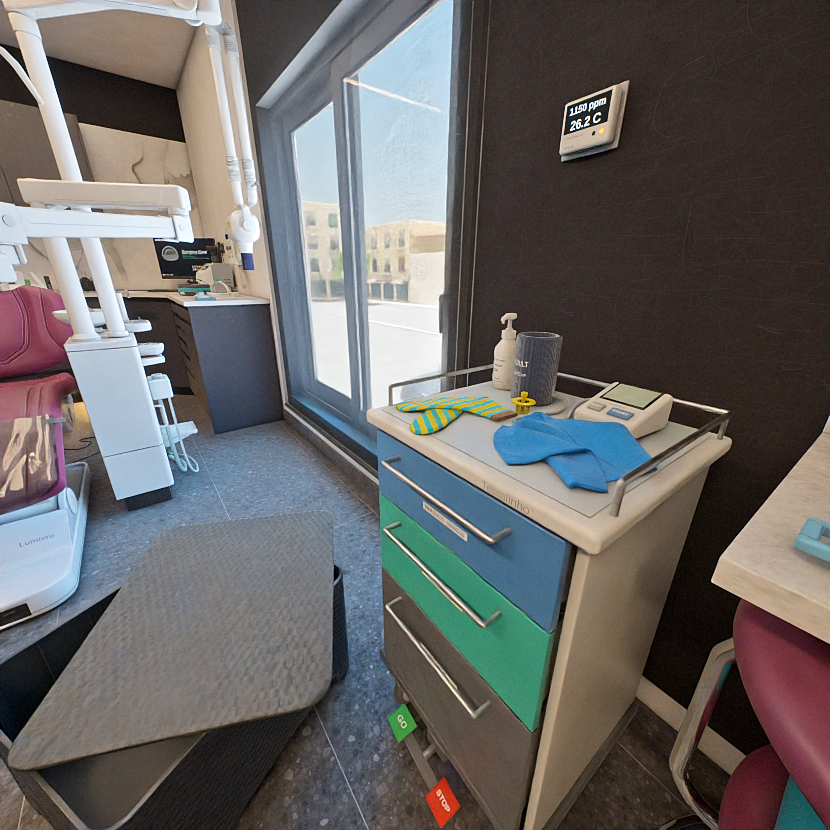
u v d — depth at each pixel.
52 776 0.837
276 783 0.888
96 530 1.746
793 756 0.284
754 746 0.780
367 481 2.006
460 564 0.602
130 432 1.760
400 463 0.689
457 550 0.601
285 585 0.937
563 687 0.512
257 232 2.085
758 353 0.640
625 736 0.981
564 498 0.449
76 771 0.844
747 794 0.454
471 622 0.613
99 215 1.158
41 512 1.539
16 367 1.998
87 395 1.628
